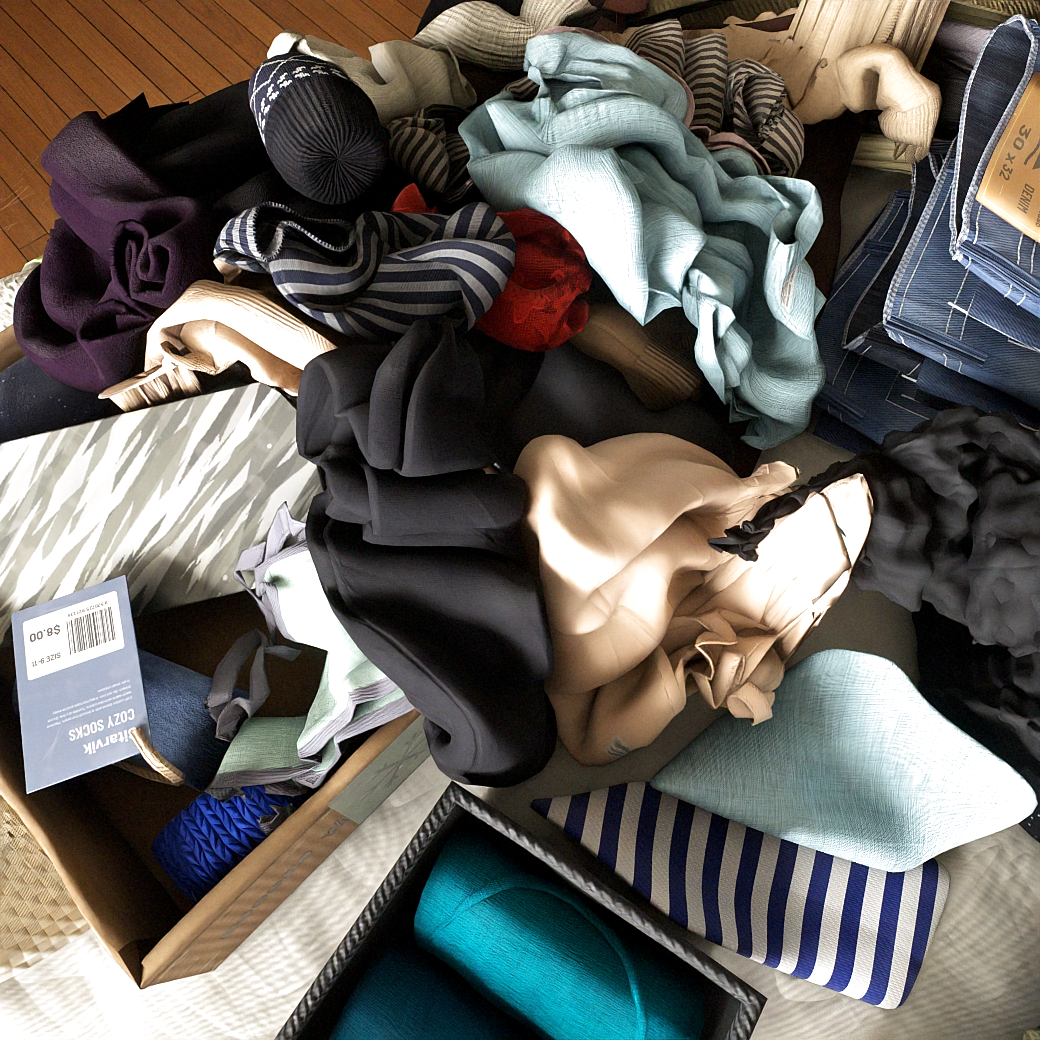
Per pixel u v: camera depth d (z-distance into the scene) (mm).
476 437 328
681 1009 318
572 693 403
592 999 314
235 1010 392
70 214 428
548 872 374
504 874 343
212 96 456
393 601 337
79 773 349
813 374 452
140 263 369
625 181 364
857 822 389
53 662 372
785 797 393
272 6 1678
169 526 405
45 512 400
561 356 434
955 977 397
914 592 375
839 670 409
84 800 403
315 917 409
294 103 378
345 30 1644
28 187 1469
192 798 423
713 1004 339
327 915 409
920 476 388
